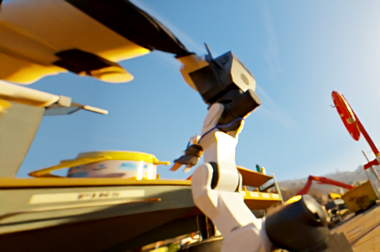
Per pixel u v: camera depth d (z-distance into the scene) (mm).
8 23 398
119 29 444
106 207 469
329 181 10302
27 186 424
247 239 329
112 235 559
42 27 410
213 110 498
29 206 415
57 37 420
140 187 528
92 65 454
